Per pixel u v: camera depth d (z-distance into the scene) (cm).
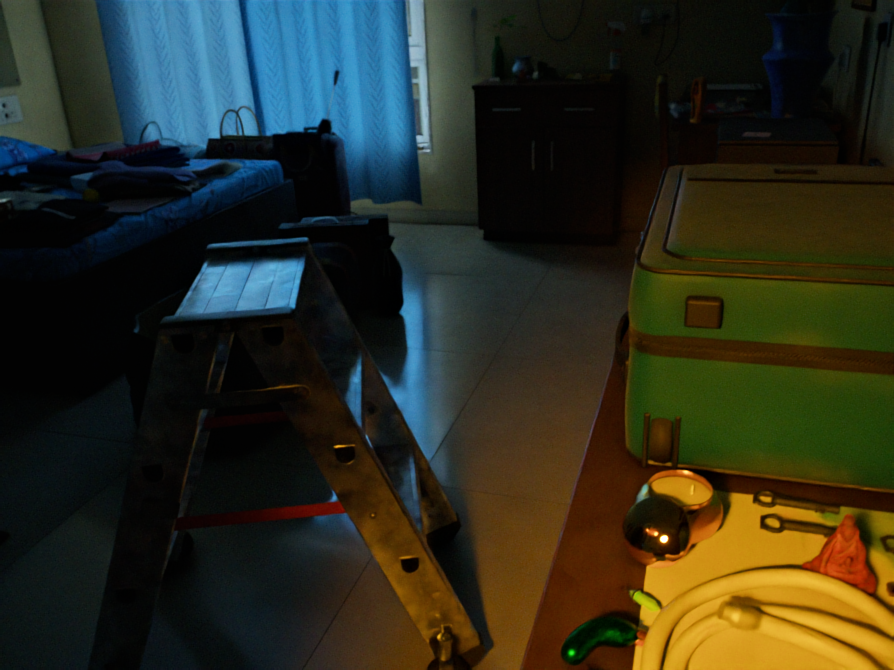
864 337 74.8
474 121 429.0
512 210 406.2
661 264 79.3
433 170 446.8
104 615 139.1
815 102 297.8
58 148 502.0
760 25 370.9
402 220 463.8
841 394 77.6
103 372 277.9
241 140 429.1
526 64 398.7
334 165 420.2
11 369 276.6
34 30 477.4
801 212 91.0
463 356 288.4
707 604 67.4
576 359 281.8
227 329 120.7
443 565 183.0
